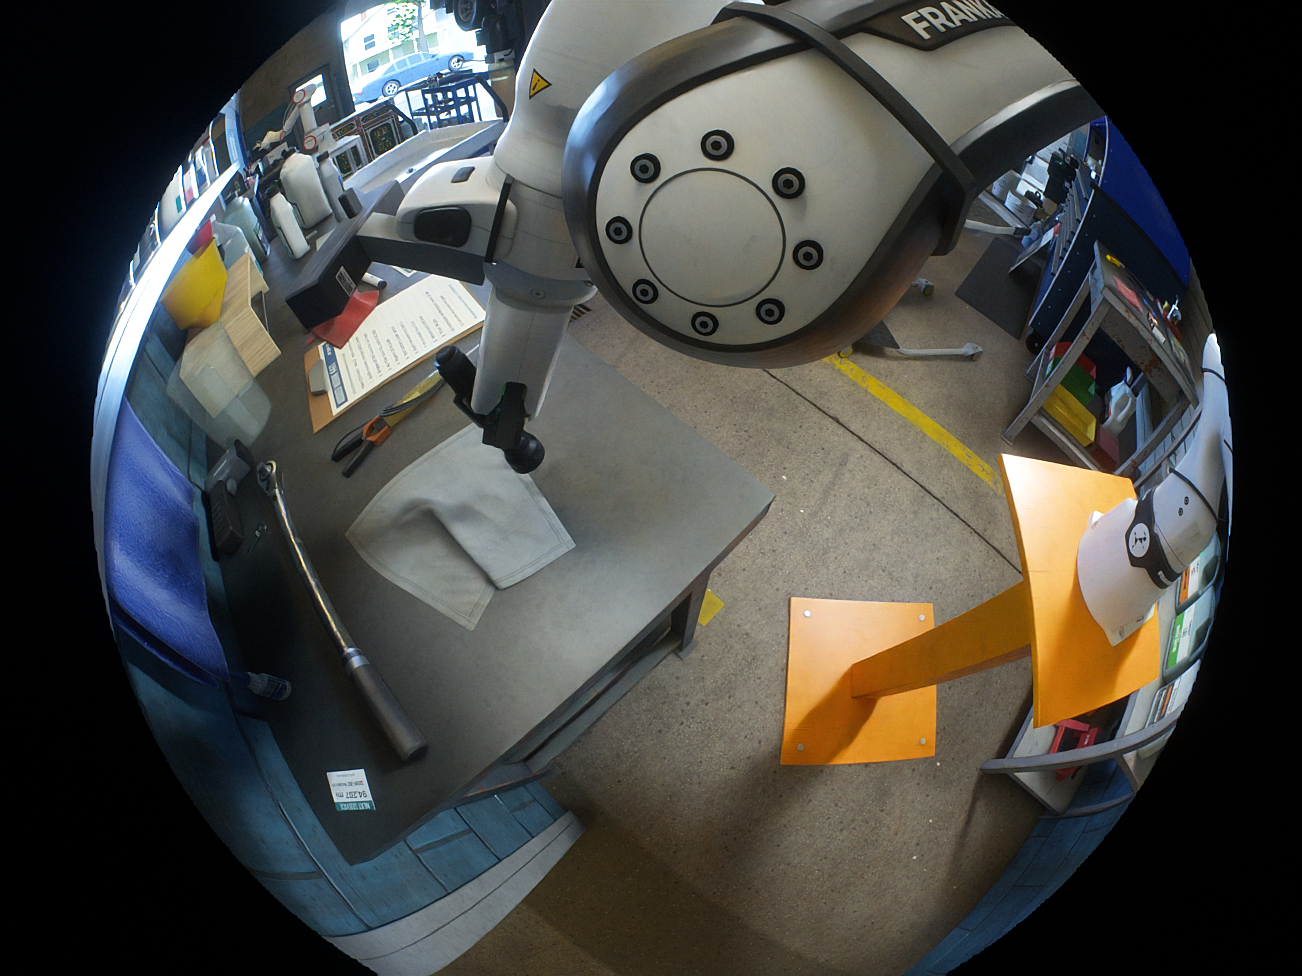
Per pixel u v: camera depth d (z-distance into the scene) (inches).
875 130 2.61
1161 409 51.62
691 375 68.27
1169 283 30.89
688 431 19.93
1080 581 14.51
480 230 7.42
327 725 12.88
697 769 40.73
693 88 2.78
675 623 37.93
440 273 8.99
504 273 8.98
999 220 49.10
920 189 2.88
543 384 10.73
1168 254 26.85
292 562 16.54
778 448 61.17
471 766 12.76
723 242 3.43
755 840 36.16
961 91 2.12
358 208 7.93
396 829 11.04
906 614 48.05
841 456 60.40
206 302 17.50
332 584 16.11
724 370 68.79
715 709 44.11
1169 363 27.56
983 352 72.93
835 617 48.44
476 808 24.44
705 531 17.46
